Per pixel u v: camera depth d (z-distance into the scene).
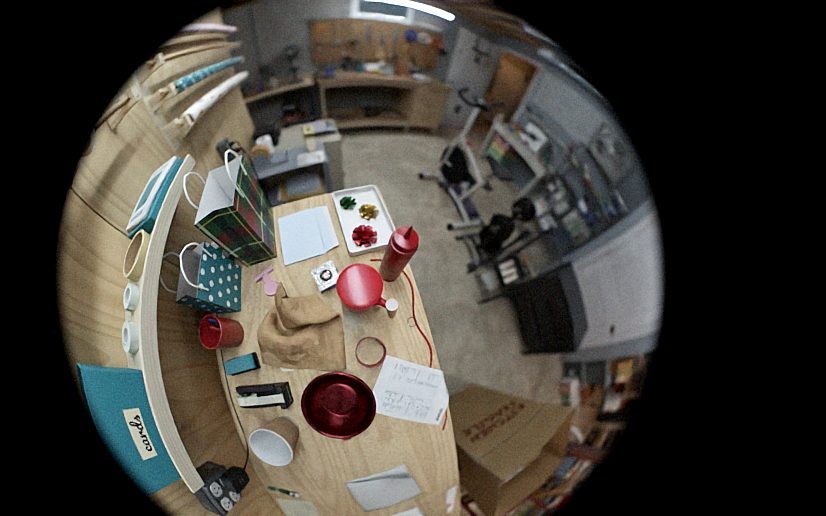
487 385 1.147
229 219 0.283
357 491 0.258
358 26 0.678
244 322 0.411
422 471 0.293
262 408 0.343
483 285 1.302
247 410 0.336
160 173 0.167
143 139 0.108
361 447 0.325
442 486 0.264
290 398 0.345
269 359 0.365
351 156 1.873
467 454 0.459
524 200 0.868
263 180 0.970
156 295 0.154
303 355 0.381
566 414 0.263
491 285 1.263
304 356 0.383
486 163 2.076
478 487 0.308
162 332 0.215
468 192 1.386
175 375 0.211
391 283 0.459
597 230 0.799
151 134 0.127
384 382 0.382
